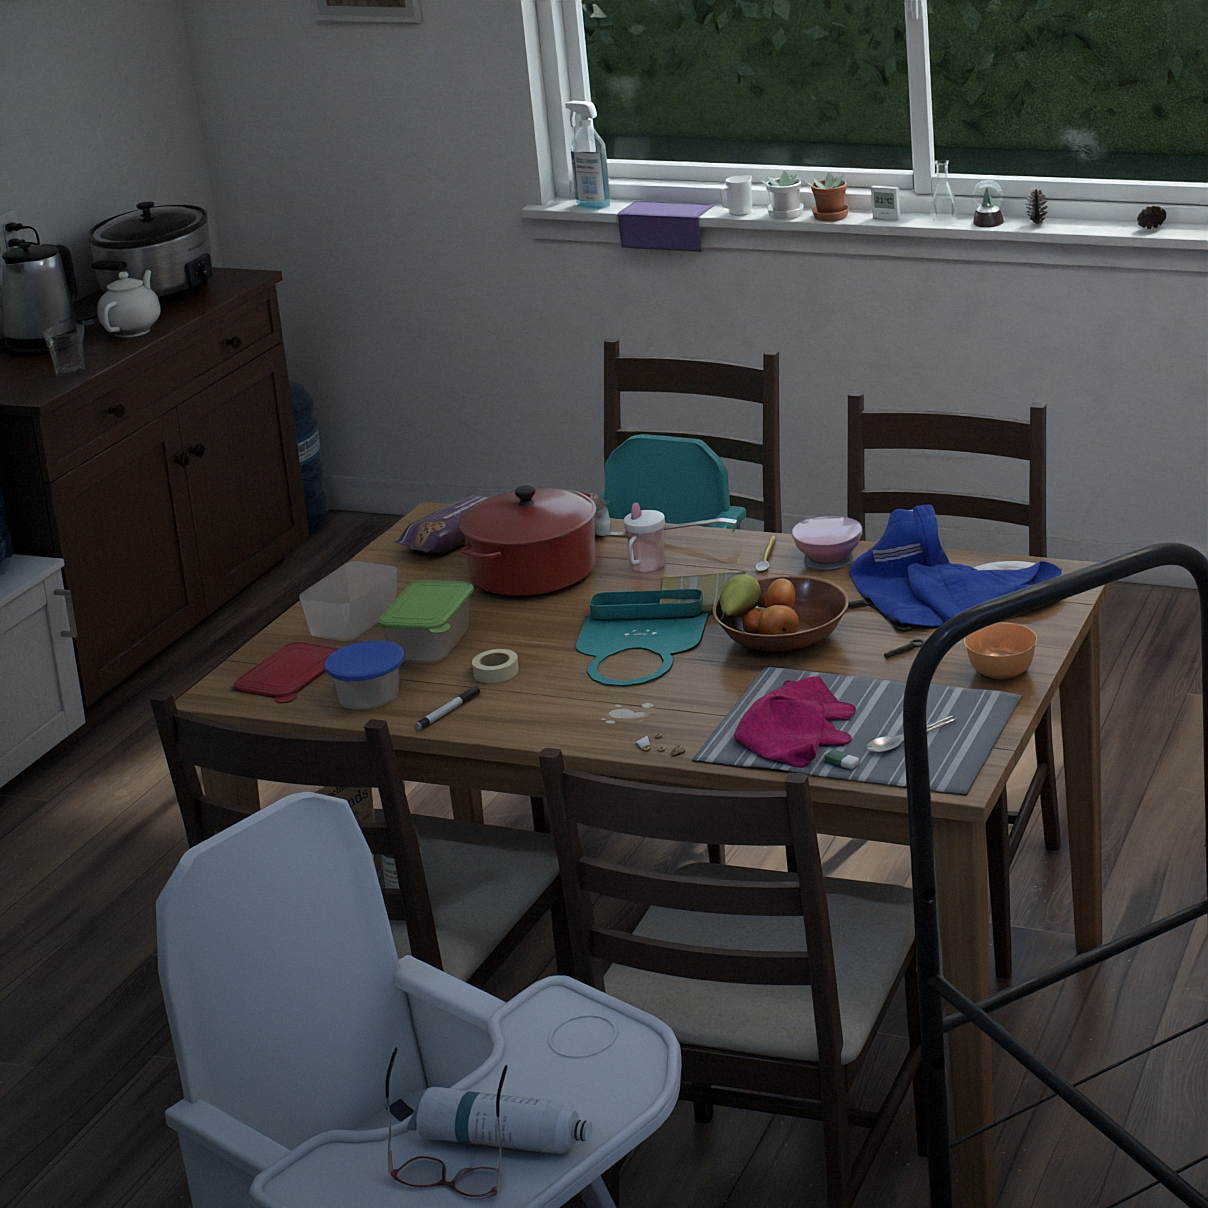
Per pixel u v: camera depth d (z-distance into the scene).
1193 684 5.420
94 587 5.498
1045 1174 3.905
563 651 4.086
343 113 6.278
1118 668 5.511
